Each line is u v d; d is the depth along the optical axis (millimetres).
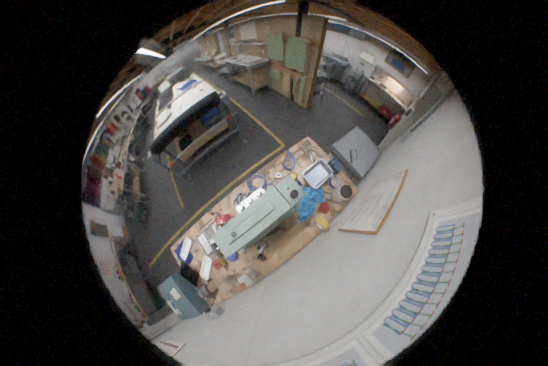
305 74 1521
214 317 407
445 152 142
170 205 1709
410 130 624
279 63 1628
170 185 1809
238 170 1898
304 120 2200
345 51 1661
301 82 1670
